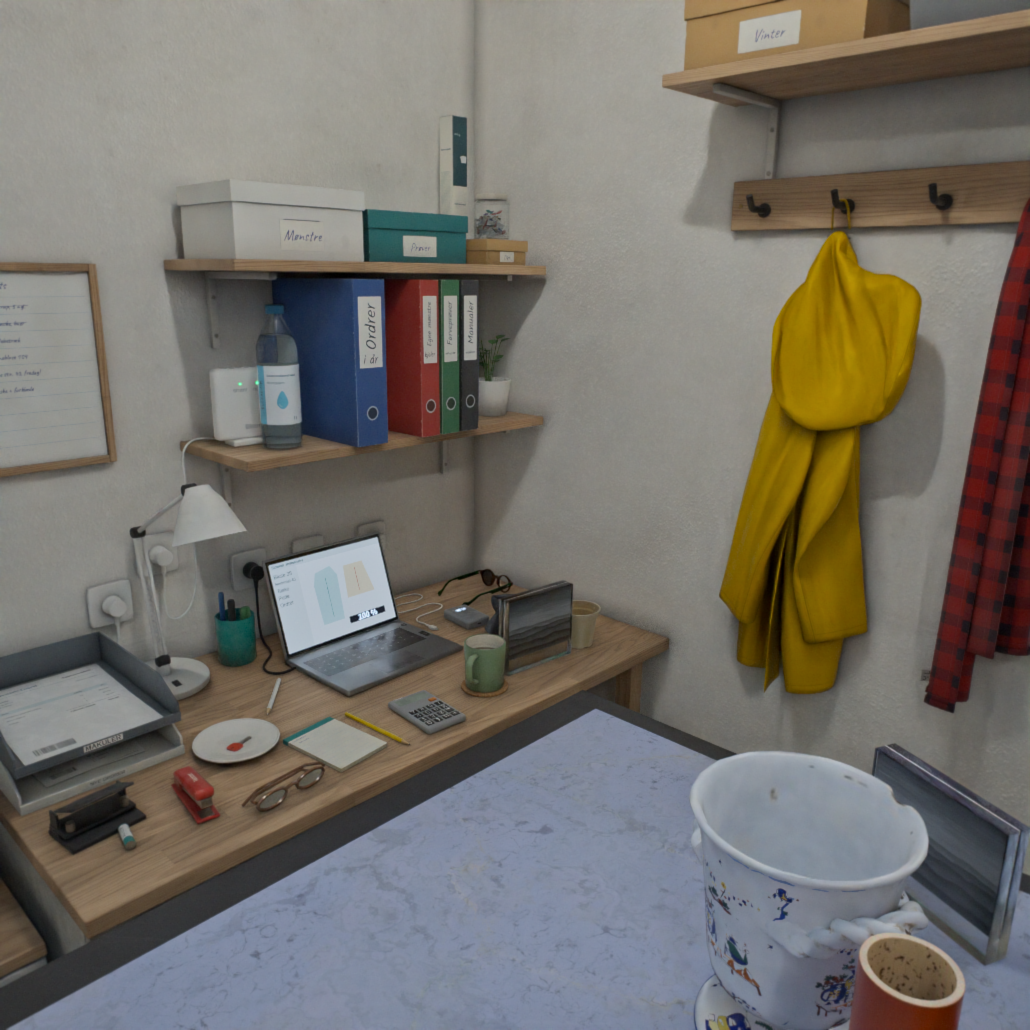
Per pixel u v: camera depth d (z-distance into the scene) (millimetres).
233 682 1736
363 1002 863
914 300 1390
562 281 2022
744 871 714
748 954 741
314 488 1999
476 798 1201
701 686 1952
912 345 1383
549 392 2112
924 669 1592
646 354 1895
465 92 2089
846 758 1734
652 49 1752
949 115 1402
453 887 1026
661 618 1997
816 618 1627
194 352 1734
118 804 1304
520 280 2113
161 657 1701
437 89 2030
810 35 1322
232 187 1481
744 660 1812
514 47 1997
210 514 1431
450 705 1653
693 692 1971
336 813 1357
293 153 1803
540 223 2037
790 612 1669
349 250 1673
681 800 1202
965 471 1482
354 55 1860
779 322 1519
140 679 1551
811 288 1501
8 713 1467
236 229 1504
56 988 877
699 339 1796
